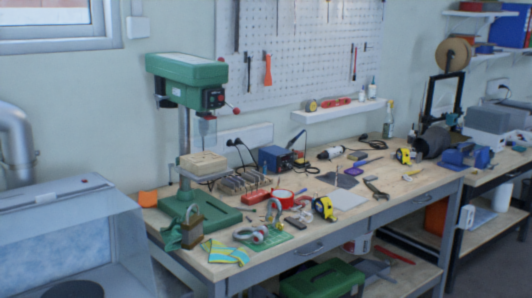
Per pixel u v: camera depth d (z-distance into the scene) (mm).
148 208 1957
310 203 2059
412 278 2738
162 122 2095
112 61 1879
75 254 1642
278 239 1754
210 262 1596
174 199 1963
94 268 1699
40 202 1522
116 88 1918
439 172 2466
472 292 3061
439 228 3190
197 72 1642
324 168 2458
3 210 1474
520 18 3580
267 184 2220
